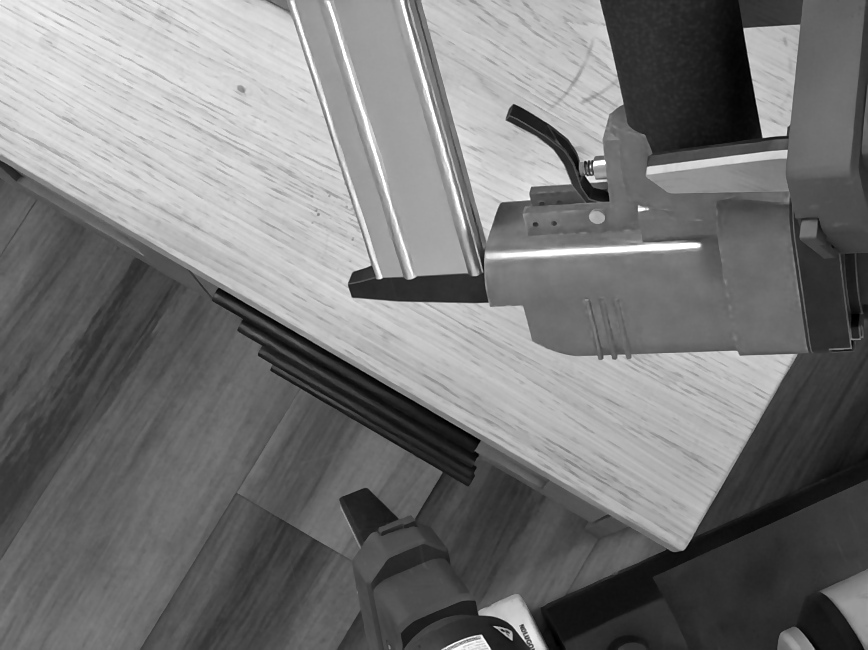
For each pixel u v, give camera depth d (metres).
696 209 0.666
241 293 1.100
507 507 1.976
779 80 1.115
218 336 2.005
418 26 0.658
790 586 1.772
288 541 1.973
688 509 1.078
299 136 1.112
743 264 0.667
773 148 0.611
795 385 1.993
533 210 0.697
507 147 1.110
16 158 1.111
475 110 1.114
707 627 1.767
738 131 0.649
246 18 1.123
